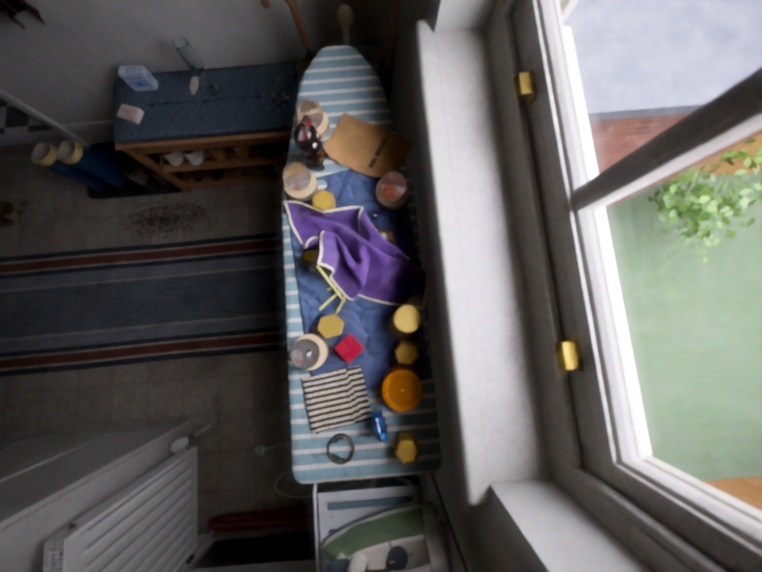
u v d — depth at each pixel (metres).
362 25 1.202
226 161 1.500
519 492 0.461
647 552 0.316
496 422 0.503
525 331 0.523
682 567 0.279
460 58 0.594
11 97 1.398
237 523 1.427
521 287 0.533
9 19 1.076
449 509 0.858
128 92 1.262
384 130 0.794
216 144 1.309
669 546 0.290
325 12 1.140
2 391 1.593
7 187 1.745
